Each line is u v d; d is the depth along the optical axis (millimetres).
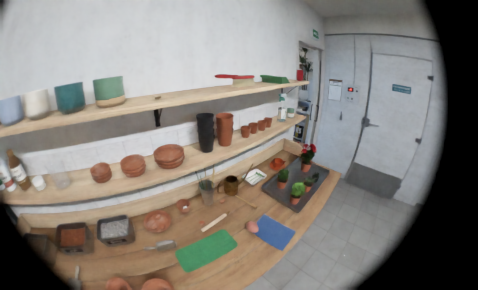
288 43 1239
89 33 477
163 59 695
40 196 265
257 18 980
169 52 704
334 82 1810
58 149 454
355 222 910
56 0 332
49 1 310
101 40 517
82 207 520
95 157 569
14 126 212
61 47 413
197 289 303
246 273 375
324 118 2044
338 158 1829
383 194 988
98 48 517
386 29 940
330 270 520
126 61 601
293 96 1419
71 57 452
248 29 950
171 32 688
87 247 339
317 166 1045
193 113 837
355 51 1440
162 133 753
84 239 380
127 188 478
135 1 556
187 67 770
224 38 860
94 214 546
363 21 1206
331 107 1919
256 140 860
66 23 400
